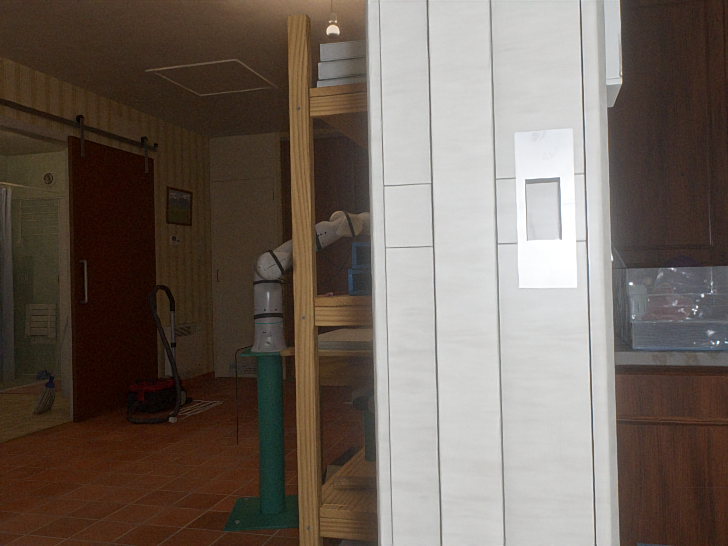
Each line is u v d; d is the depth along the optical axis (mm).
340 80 1345
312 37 3960
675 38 2130
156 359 5621
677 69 2128
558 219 332
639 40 2159
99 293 4931
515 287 314
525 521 312
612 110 2181
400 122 329
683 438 1089
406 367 328
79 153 4760
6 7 3425
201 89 4963
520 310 313
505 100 315
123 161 5253
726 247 2087
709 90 2099
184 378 6127
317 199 6396
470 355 307
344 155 6323
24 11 3480
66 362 5150
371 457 1592
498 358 305
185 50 4130
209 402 5316
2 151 7113
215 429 4375
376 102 339
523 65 313
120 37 3884
